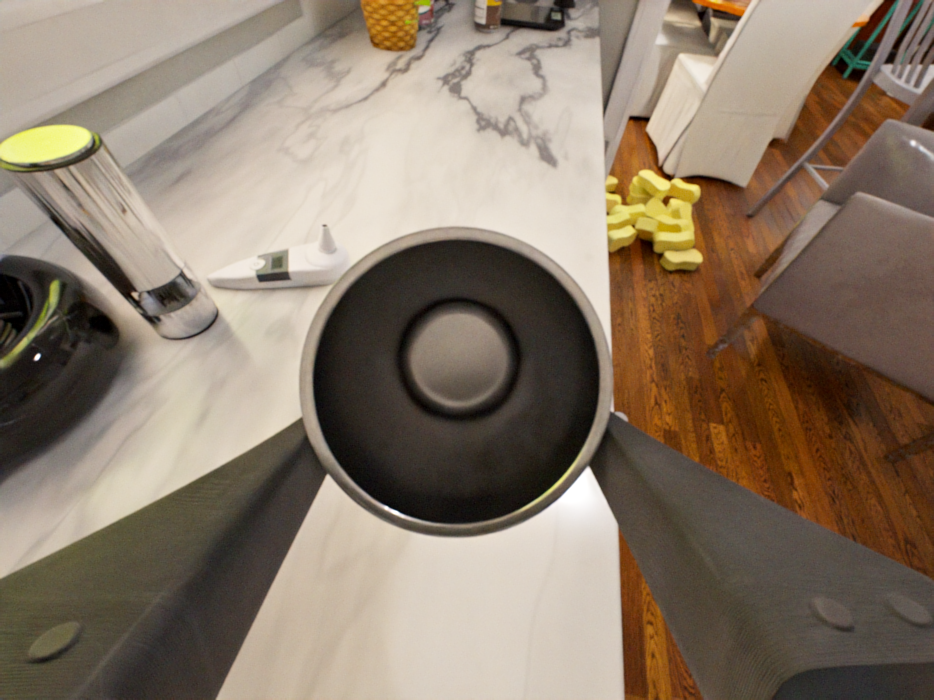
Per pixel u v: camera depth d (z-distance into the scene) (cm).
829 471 130.4
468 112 68.7
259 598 7.3
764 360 157.7
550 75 82.3
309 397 9.7
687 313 170.8
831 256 109.8
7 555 24.8
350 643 23.4
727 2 207.6
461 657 23.3
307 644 23.2
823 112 325.3
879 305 108.8
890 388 153.5
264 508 7.6
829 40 180.0
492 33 96.8
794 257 117.5
